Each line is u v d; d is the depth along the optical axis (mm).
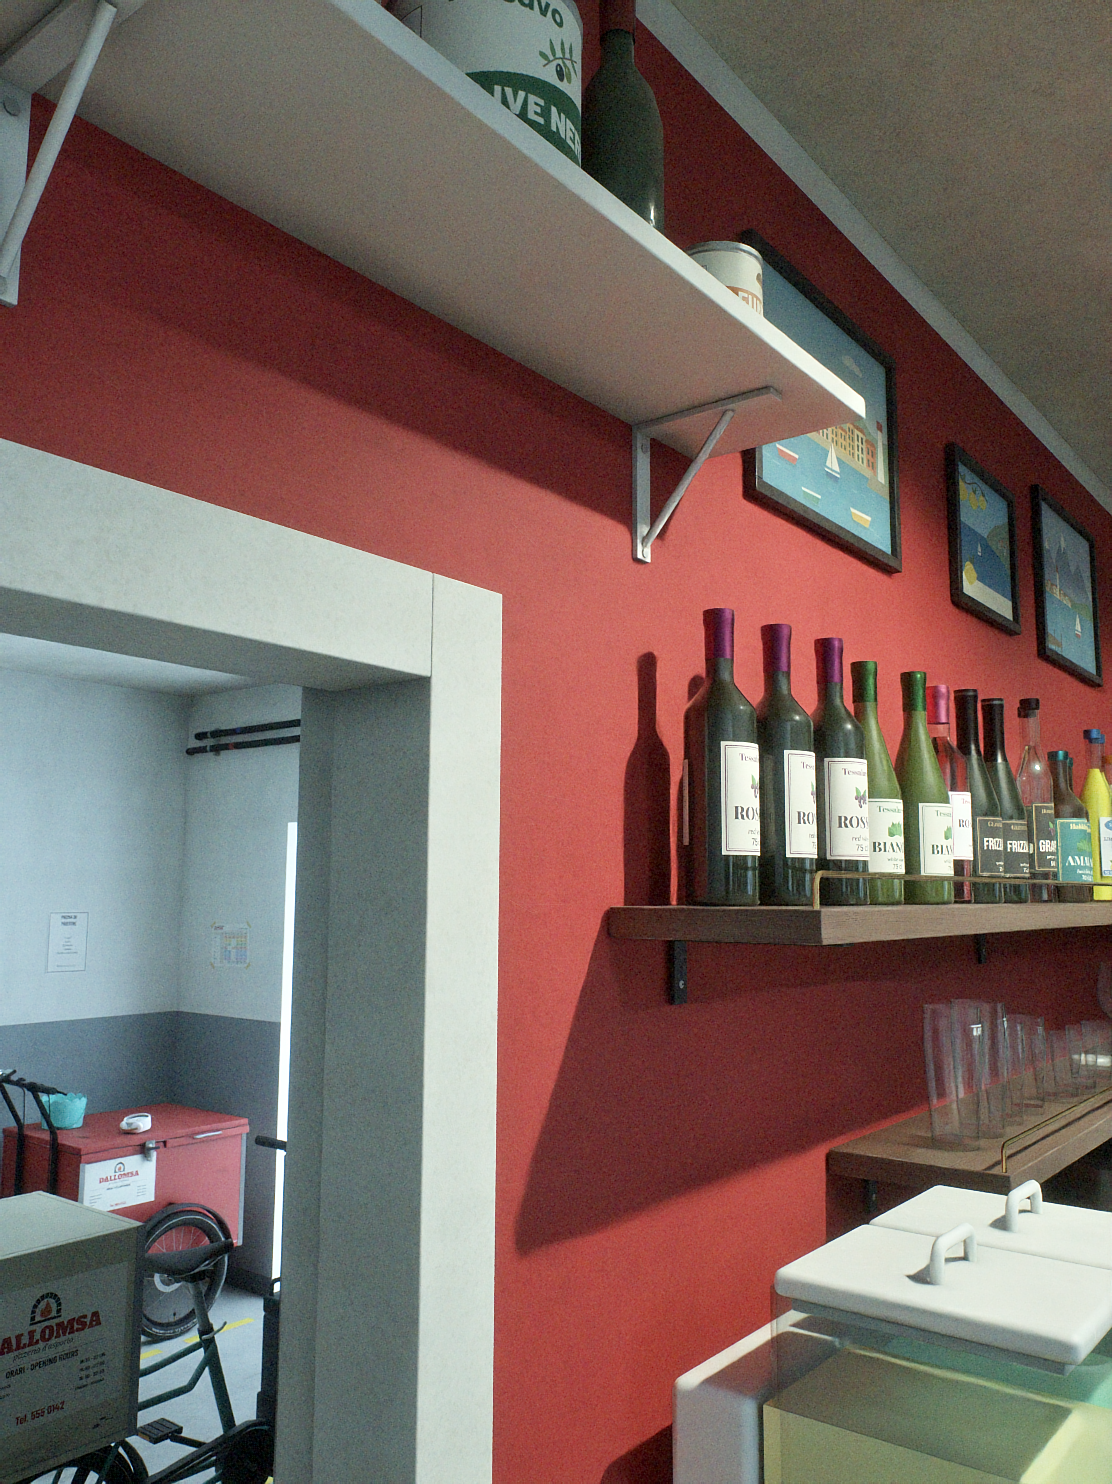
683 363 1078
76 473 706
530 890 1035
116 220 755
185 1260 3100
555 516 1105
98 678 5733
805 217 1611
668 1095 1184
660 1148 1166
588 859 1106
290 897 5650
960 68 1463
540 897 1046
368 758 973
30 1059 5450
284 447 851
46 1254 2613
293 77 702
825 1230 1435
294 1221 988
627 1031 1136
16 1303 2552
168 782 6139
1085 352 2225
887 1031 1627
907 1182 1382
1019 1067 2070
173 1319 4931
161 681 5805
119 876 5877
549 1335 1011
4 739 5465
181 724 6228
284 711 5779
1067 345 2198
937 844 1441
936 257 1897
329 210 839
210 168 791
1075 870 1999
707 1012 1255
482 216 846
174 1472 3023
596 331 1018
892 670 1739
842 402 1162
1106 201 1741
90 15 642
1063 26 1391
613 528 1181
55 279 718
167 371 777
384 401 936
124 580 726
